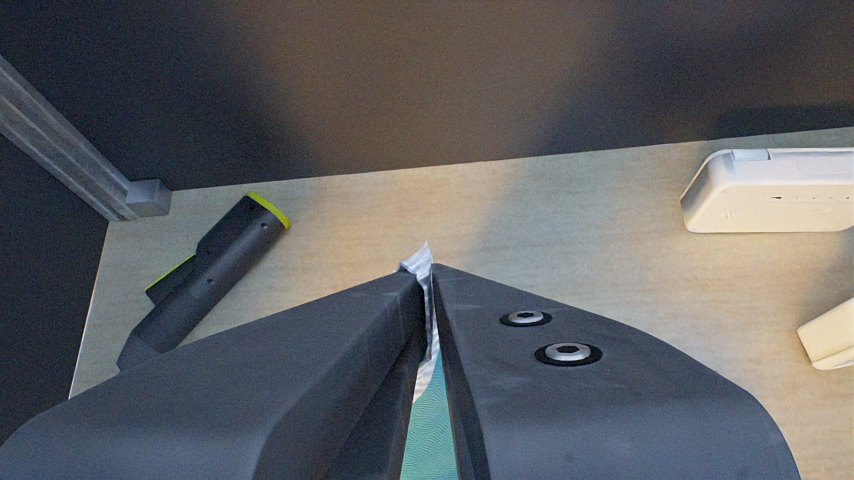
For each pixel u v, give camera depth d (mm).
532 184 516
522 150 519
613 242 483
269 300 477
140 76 399
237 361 52
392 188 523
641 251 478
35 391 412
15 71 382
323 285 481
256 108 439
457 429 78
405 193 520
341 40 383
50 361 430
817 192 415
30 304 415
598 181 513
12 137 405
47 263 437
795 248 471
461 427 79
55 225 450
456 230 498
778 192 416
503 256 483
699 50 418
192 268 467
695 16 388
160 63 390
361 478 74
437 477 167
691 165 515
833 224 460
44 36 361
